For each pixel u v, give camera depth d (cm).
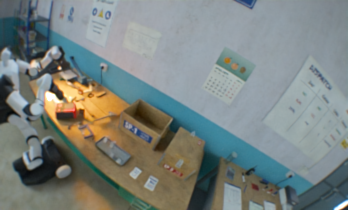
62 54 81.4
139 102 131.3
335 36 48.1
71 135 85.8
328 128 76.9
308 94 78.0
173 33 102.1
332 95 66.5
